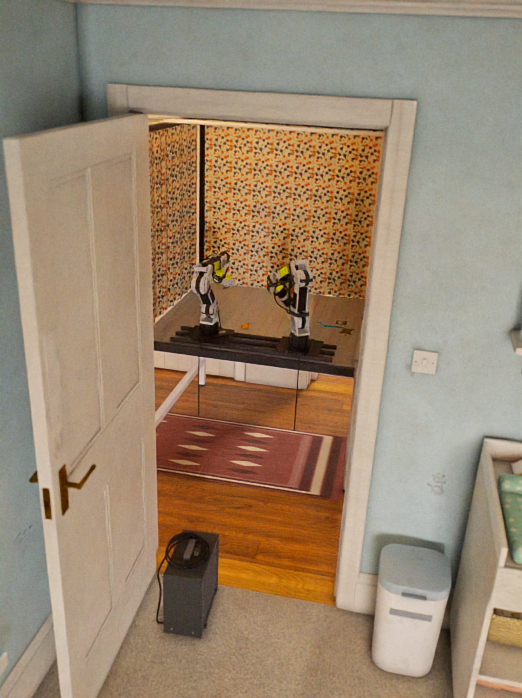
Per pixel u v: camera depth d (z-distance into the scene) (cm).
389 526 277.1
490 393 246.5
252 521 348.7
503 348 239.2
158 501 360.8
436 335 242.5
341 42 212.9
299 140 412.8
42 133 167.4
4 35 188.5
